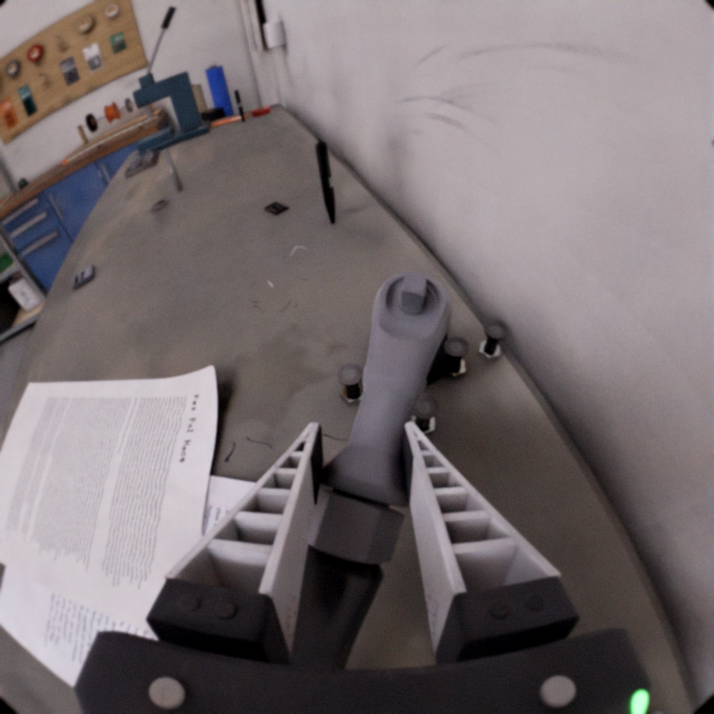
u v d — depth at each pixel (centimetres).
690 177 9.6
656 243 13.1
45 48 90.8
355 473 12.9
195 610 5.2
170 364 30.2
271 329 31.6
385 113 37.5
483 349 26.8
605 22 8.9
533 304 25.8
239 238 42.3
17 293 166.9
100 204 63.2
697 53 5.7
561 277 21.5
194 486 22.3
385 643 15.7
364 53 34.9
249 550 7.2
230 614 5.2
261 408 26.5
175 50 133.8
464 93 22.7
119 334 33.7
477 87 21.0
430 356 15.6
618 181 13.9
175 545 19.6
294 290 34.7
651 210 12.6
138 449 24.5
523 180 21.4
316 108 66.6
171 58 136.6
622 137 12.3
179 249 42.9
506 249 26.7
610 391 19.7
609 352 19.0
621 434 19.3
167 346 31.7
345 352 29.2
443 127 27.8
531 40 14.0
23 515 20.3
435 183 33.8
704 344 11.7
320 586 11.2
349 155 57.7
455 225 33.3
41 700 9.7
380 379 15.0
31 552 18.2
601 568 16.2
